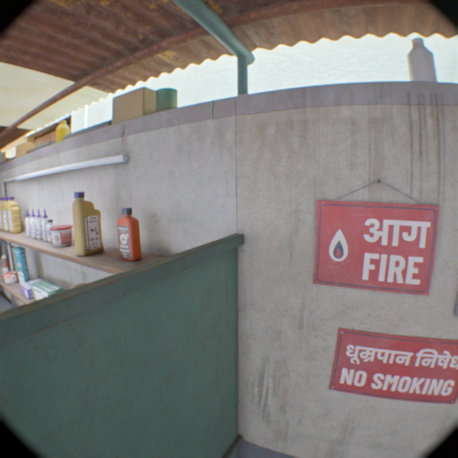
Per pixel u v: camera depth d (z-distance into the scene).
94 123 1.439
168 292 0.522
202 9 0.517
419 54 0.496
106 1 0.538
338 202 0.633
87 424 0.337
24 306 0.270
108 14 0.609
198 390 0.636
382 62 0.742
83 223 0.889
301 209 0.688
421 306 0.570
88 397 0.347
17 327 0.243
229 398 0.807
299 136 0.663
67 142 1.153
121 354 0.414
